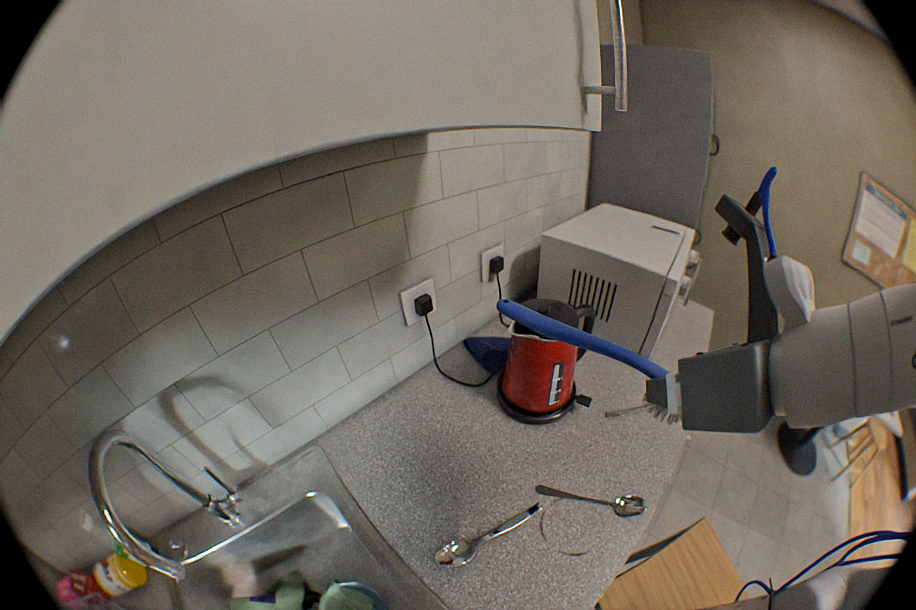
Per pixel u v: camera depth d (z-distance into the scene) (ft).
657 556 1.050
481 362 2.318
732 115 2.980
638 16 2.970
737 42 1.998
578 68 0.668
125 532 0.283
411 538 1.249
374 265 1.694
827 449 2.292
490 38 0.434
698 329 2.413
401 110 0.399
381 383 2.100
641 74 2.153
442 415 1.965
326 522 1.601
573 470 1.521
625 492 1.328
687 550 1.003
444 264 2.110
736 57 2.220
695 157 2.221
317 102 0.306
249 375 1.320
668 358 2.165
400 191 1.617
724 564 0.796
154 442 0.896
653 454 1.490
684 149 2.274
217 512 1.040
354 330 1.760
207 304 1.046
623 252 1.950
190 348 1.023
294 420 1.633
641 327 1.963
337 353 1.725
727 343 4.911
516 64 0.510
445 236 2.011
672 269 1.723
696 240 4.769
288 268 1.315
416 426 1.896
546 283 2.509
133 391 0.783
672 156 2.423
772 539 1.761
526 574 1.039
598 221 2.537
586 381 2.099
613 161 3.001
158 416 0.915
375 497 1.458
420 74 0.387
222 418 1.240
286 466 1.575
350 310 1.687
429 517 1.357
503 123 0.562
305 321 1.491
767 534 1.900
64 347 0.416
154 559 0.330
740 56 2.141
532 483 1.491
